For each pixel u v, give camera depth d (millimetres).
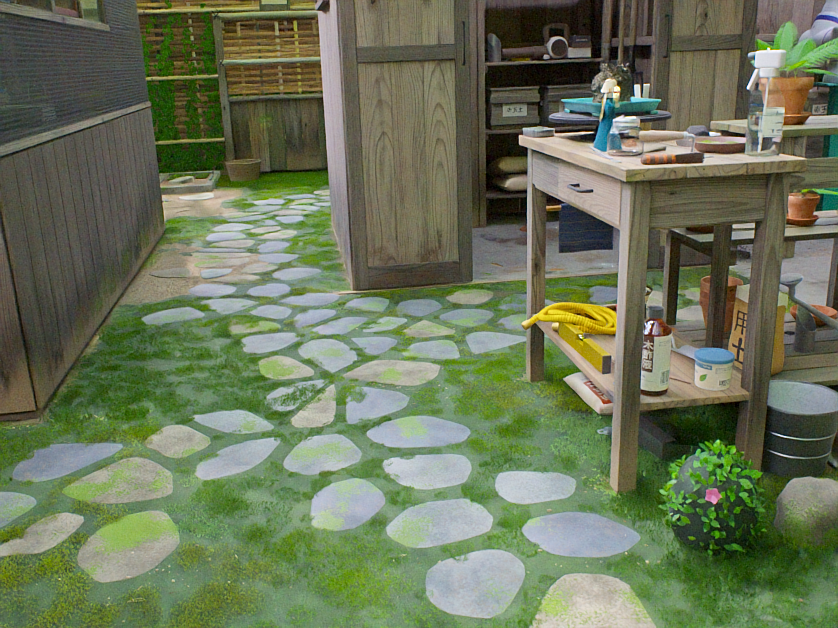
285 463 2071
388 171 3436
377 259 3539
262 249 4446
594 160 1795
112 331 3158
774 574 1547
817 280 3501
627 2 4421
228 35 6972
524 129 2334
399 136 3401
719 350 1912
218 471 2043
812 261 3807
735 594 1518
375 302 3408
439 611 1501
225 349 2914
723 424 2184
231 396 2503
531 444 2125
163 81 7114
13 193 2293
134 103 4268
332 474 2004
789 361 2242
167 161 7311
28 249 2383
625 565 1615
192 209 5765
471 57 4515
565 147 2031
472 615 1486
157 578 1628
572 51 4684
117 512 1874
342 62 3276
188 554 1697
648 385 1845
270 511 1855
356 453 2110
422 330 3038
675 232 2379
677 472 1667
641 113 2151
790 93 1943
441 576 1600
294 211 5530
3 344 2306
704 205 1712
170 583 1610
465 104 3396
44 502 1929
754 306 1805
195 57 7112
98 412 2422
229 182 6938
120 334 3109
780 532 1671
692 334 2479
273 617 1501
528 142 2278
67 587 1598
